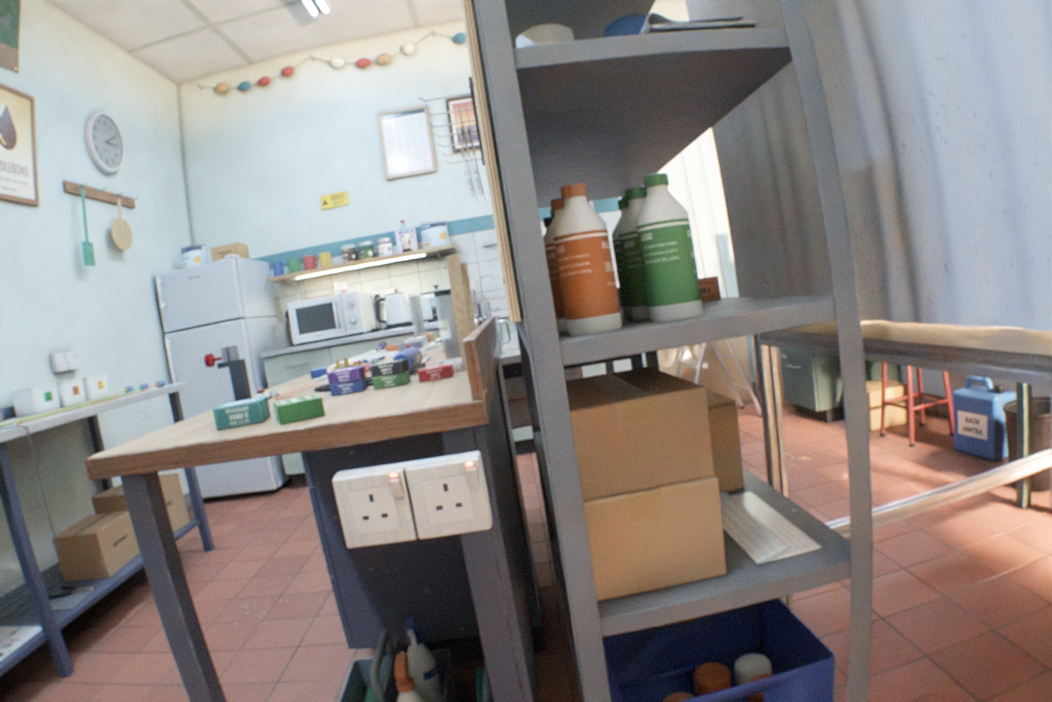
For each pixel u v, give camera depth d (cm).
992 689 97.4
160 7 287.4
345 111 399.2
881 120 80.2
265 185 401.0
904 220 79.8
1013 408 192.4
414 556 150.6
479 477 68.4
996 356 67.6
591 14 129.5
